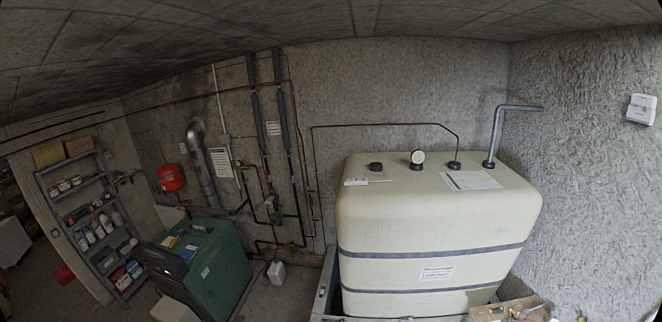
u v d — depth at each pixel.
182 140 1.817
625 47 0.266
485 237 0.805
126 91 1.562
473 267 0.889
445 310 1.073
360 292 1.083
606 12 0.241
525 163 1.011
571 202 0.619
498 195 0.769
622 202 0.338
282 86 1.443
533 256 0.839
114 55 0.567
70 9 0.191
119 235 1.702
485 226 0.783
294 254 2.127
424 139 1.415
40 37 0.191
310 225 1.908
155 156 1.995
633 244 0.258
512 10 0.506
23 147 0.700
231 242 1.729
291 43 1.253
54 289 1.148
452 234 0.827
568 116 0.637
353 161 1.303
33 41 0.182
